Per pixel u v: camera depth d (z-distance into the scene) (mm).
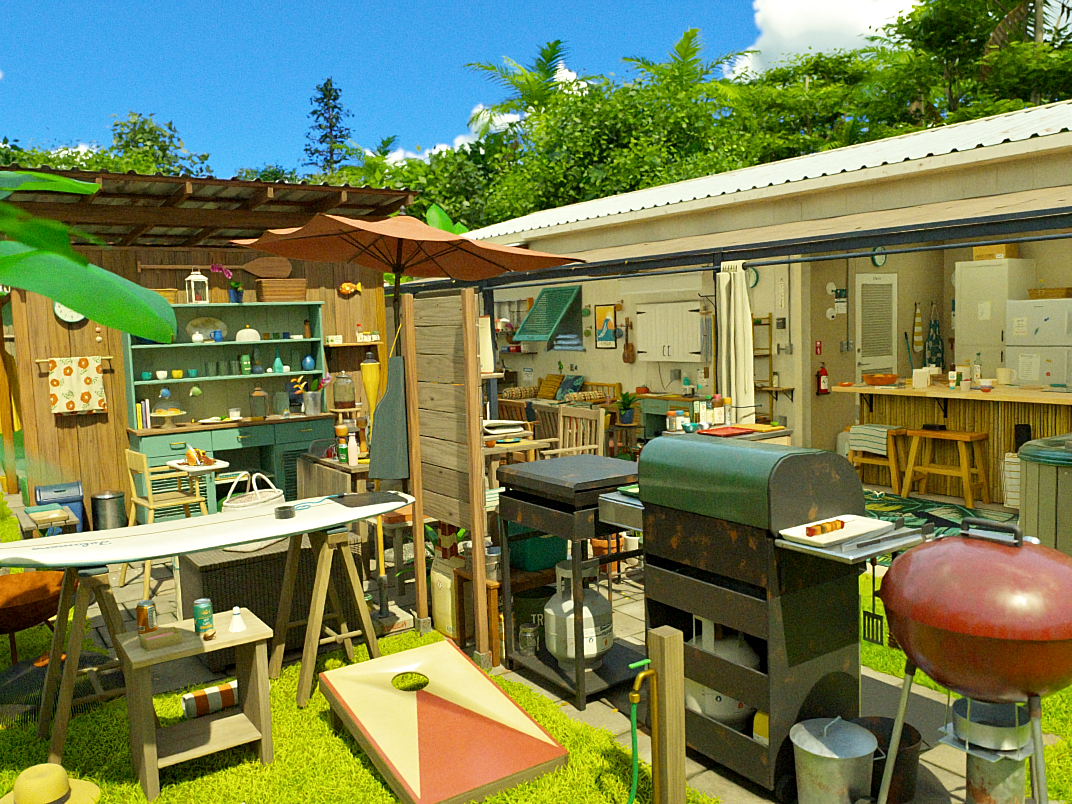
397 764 3057
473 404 4014
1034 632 2196
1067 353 9044
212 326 7559
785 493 2860
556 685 3949
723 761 3101
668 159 30543
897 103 35878
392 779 3027
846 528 2934
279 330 7909
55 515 5820
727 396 6241
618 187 31743
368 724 3264
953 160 7694
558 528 3700
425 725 3284
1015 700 2328
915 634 2381
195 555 4334
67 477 7029
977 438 7123
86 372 6976
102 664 4036
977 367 7974
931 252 10694
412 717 3326
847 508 3049
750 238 7536
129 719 3261
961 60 36777
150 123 49994
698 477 3077
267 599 4333
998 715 2597
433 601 4673
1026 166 7390
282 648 4112
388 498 4115
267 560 4329
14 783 3202
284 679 4087
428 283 10040
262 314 7815
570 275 7822
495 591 4152
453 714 3363
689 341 10557
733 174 13324
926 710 3569
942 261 10838
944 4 32966
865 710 3587
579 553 3623
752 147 49471
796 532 2883
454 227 20659
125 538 3521
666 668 2799
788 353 9538
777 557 2875
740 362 6131
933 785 3017
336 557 4525
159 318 2119
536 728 3315
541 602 4396
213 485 7231
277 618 4143
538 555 4328
